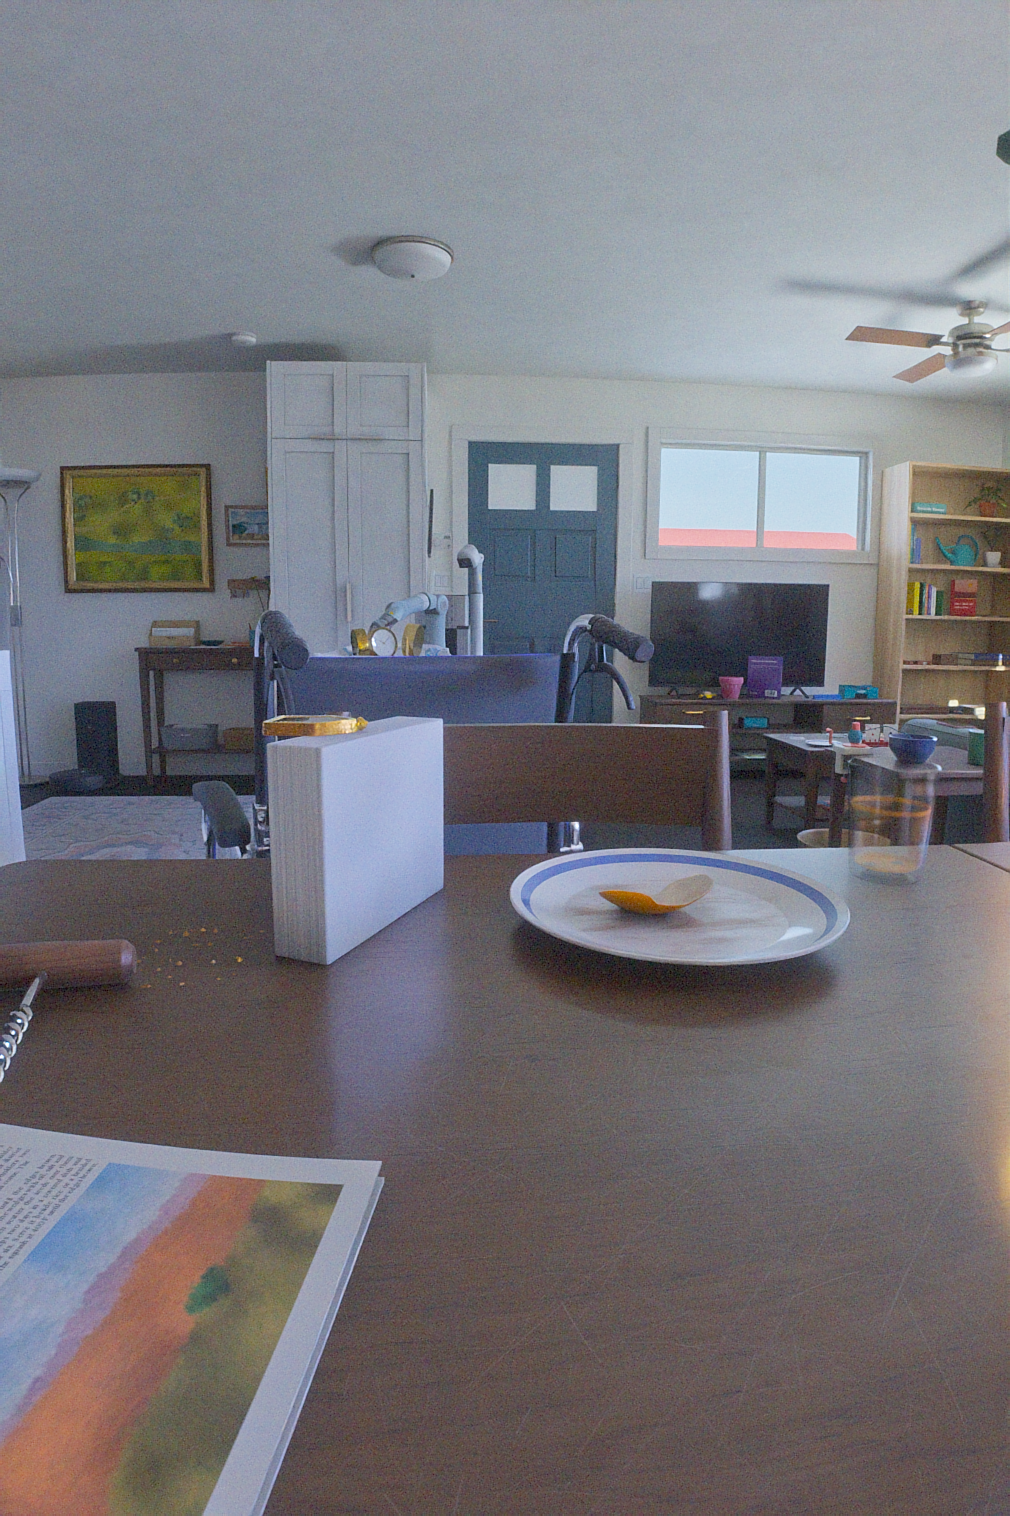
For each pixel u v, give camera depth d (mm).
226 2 1678
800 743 3515
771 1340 203
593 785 814
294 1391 182
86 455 4674
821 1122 304
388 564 4292
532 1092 328
